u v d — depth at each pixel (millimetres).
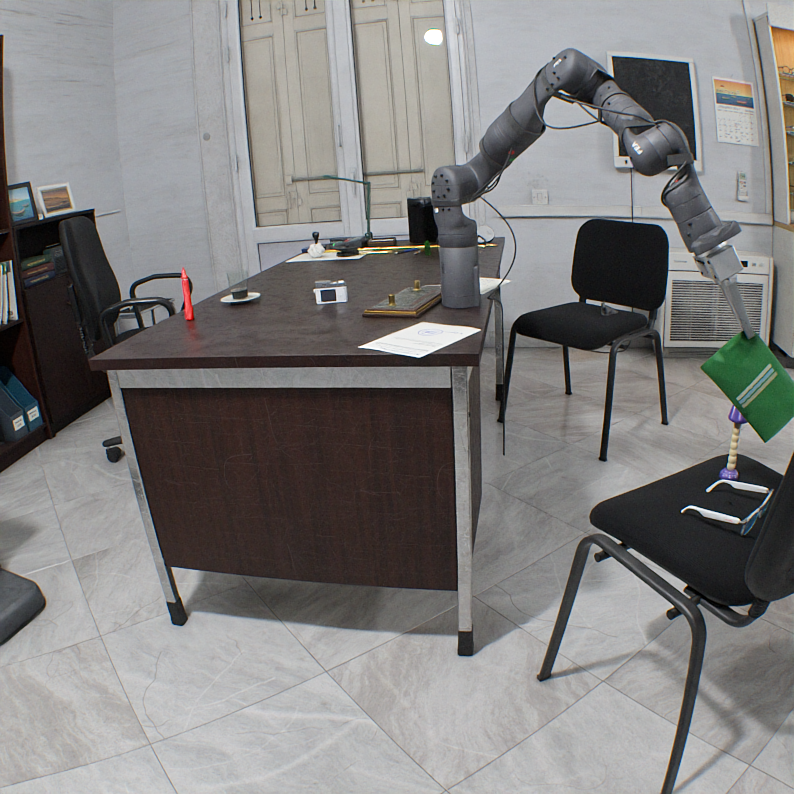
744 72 2901
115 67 3581
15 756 1088
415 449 1285
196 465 1403
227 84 3512
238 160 3666
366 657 1473
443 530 1341
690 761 1027
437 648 1486
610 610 1547
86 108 3378
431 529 1346
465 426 1242
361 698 1343
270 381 1287
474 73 3250
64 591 1738
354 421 1289
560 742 1161
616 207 3347
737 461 1244
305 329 1413
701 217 897
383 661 1456
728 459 1170
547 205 3424
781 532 729
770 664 1229
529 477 2270
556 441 2531
